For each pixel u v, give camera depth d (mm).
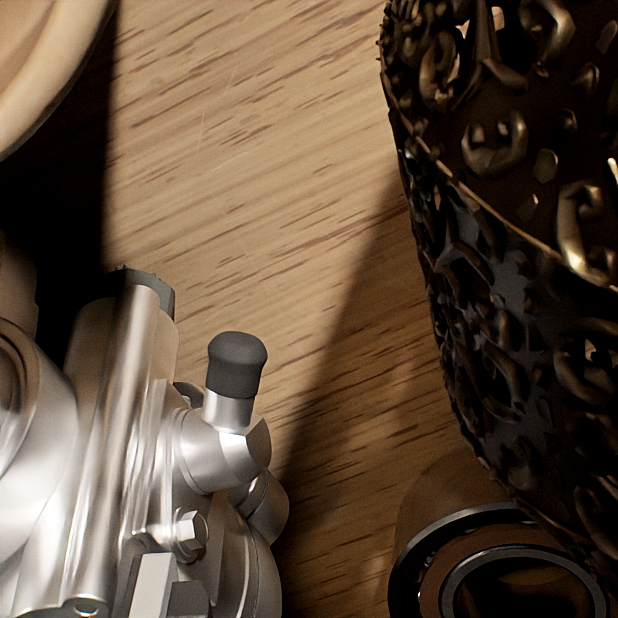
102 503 240
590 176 124
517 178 132
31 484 244
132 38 270
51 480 248
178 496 258
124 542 243
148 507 249
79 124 283
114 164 287
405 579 309
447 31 144
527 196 131
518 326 142
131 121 281
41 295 308
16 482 241
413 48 152
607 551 146
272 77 271
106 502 241
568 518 151
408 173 158
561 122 126
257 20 264
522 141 131
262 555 302
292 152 279
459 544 301
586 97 124
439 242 155
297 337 305
